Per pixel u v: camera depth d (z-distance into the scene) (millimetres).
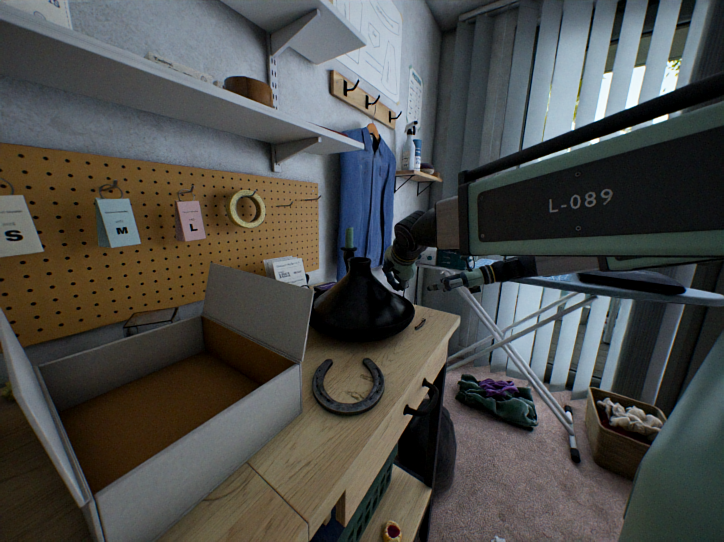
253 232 771
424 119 1740
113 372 421
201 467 267
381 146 1195
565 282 1157
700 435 109
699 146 142
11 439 336
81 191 470
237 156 719
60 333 473
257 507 267
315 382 447
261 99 532
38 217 434
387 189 1291
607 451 1181
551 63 1446
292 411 373
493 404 1474
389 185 1299
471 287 774
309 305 378
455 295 1924
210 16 619
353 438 350
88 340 519
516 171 242
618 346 1446
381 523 762
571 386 1742
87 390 397
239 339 457
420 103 1649
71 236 468
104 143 500
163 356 479
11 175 406
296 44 779
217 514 260
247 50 702
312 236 979
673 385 1464
